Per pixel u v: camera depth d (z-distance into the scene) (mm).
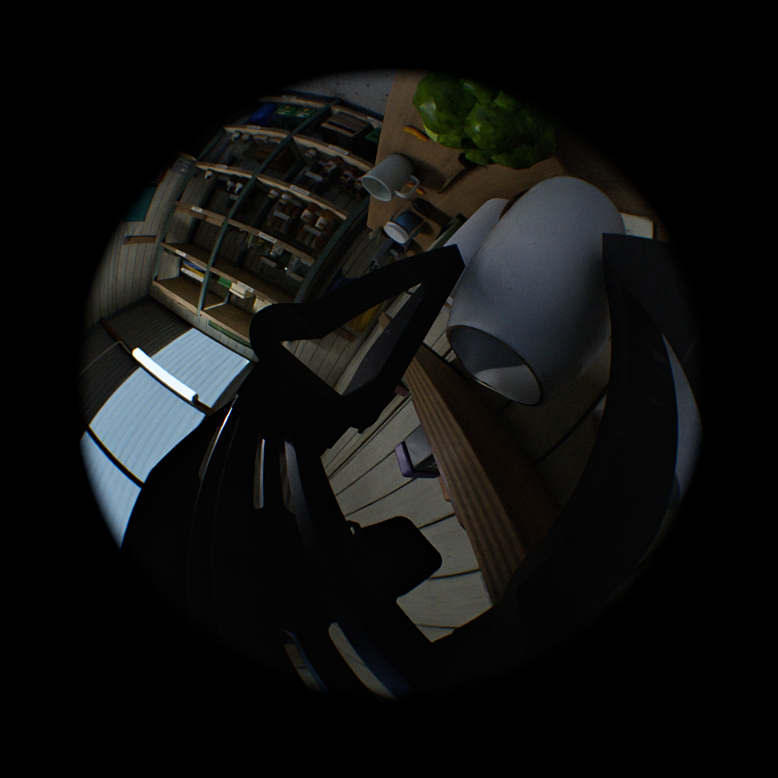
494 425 169
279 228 730
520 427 235
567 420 169
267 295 865
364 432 704
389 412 596
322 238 841
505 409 274
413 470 166
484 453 72
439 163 129
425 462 157
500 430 176
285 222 700
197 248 560
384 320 310
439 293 53
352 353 1602
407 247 570
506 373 66
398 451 192
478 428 103
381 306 1362
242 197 375
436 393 108
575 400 166
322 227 707
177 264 547
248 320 1081
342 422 57
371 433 633
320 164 470
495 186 121
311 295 1186
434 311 55
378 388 58
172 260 487
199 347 998
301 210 692
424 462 158
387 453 509
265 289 911
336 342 1509
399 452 190
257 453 974
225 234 496
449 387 144
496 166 82
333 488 704
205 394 880
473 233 175
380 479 473
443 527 248
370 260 1150
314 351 1515
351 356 1618
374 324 1478
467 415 109
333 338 1482
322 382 61
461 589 139
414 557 65
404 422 514
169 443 464
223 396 1012
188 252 444
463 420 92
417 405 119
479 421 123
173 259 489
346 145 420
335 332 1437
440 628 92
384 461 501
